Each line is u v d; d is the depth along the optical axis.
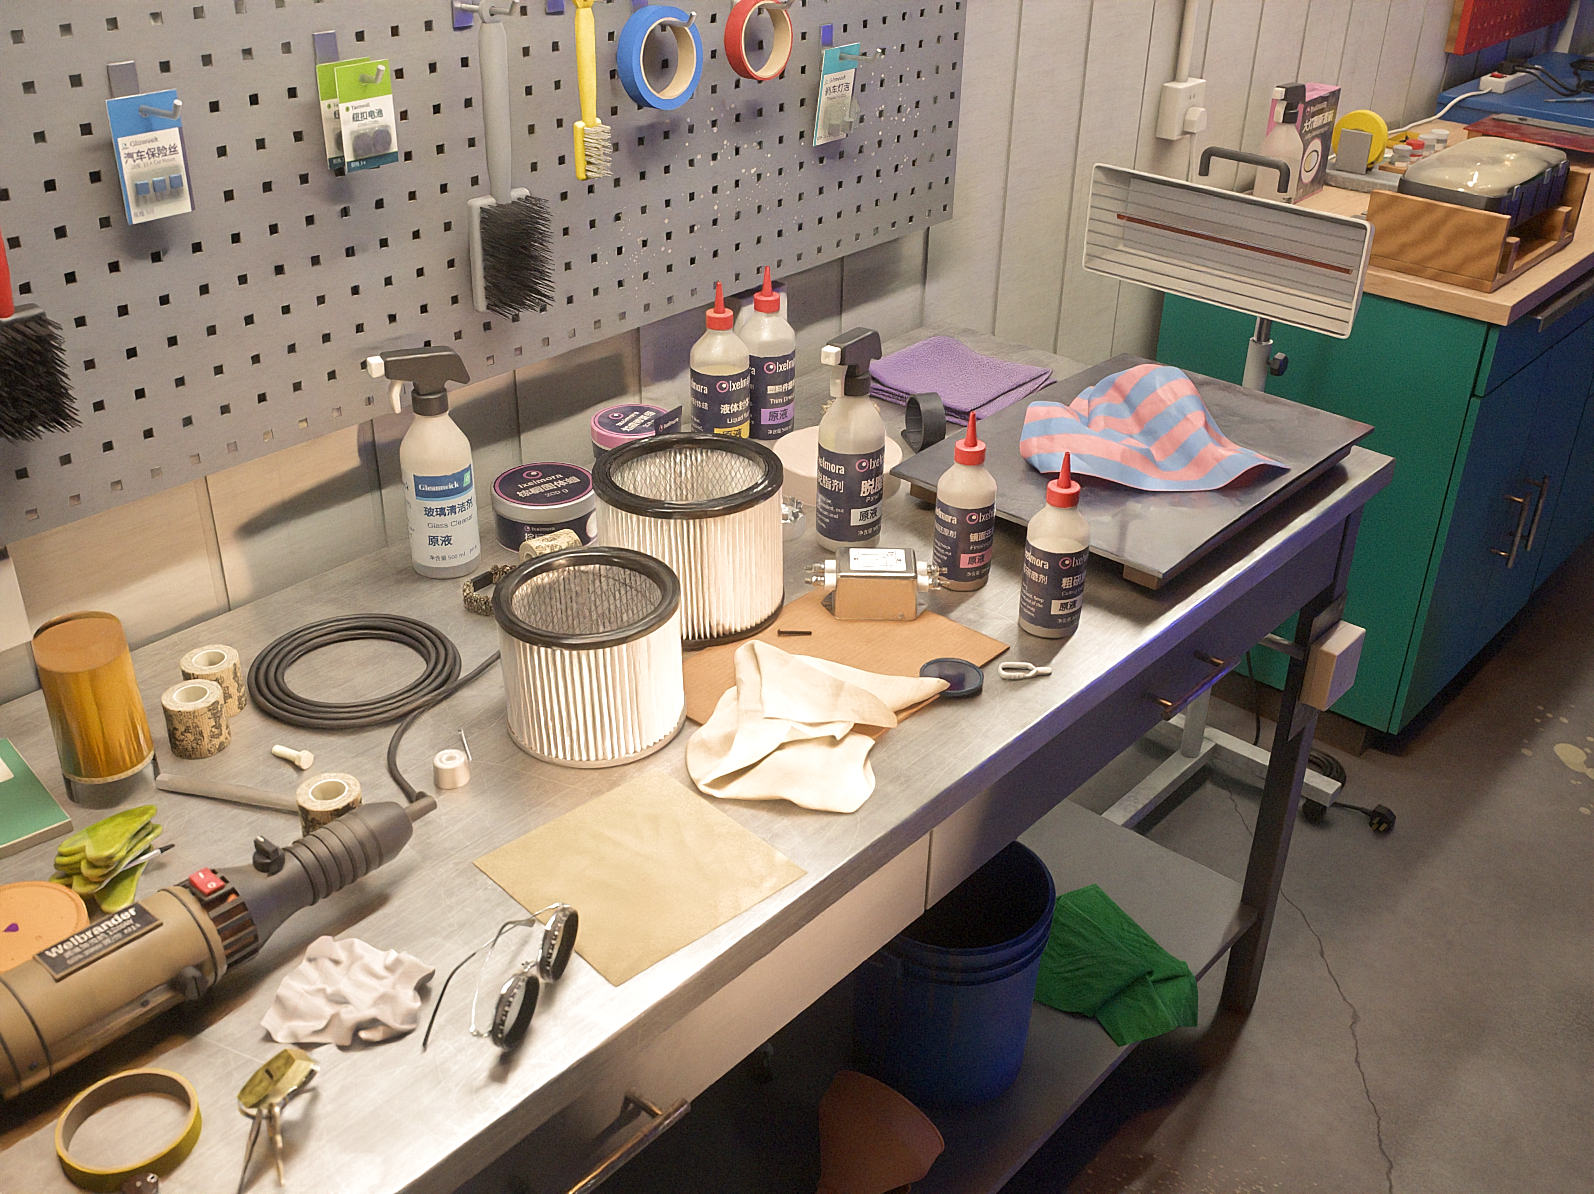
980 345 2.241
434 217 1.558
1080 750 1.579
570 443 1.875
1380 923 2.548
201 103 1.338
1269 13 2.820
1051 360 2.197
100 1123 1.013
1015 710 1.443
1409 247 2.537
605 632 1.297
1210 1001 2.388
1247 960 2.317
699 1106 1.935
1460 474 2.606
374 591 1.607
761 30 1.809
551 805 1.308
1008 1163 1.870
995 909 2.025
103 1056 1.062
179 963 1.056
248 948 1.095
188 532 1.527
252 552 1.590
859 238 2.079
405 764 1.353
